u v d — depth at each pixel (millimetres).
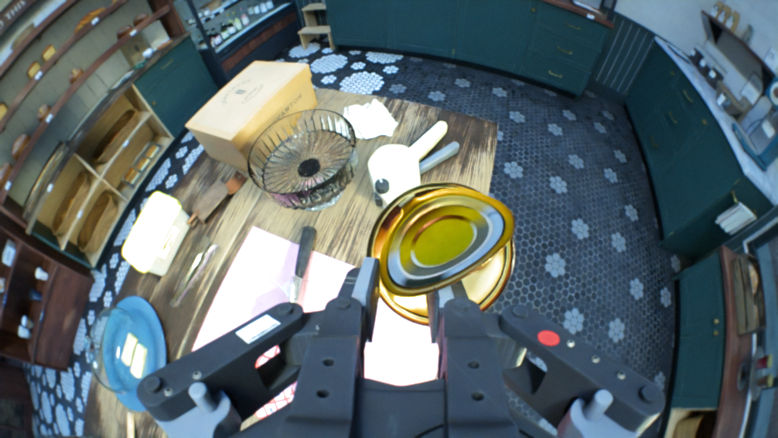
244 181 550
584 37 1356
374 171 497
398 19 1875
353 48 2332
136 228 429
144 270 382
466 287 154
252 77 566
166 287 434
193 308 413
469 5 1565
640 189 1399
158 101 1489
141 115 1473
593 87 1926
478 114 1776
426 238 128
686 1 681
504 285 138
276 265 455
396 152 517
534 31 1523
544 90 1946
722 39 574
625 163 1521
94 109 1079
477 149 566
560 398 50
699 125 812
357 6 1858
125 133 1318
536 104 1840
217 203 503
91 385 285
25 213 559
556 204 1382
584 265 1186
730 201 600
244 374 57
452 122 612
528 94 1907
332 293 427
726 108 624
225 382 51
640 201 1351
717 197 665
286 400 335
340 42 2245
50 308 767
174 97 1625
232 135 456
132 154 1652
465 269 92
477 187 516
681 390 589
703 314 668
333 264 452
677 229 989
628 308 1027
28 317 604
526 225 1330
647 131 1429
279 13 2140
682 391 580
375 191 484
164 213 443
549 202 1391
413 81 2008
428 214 137
